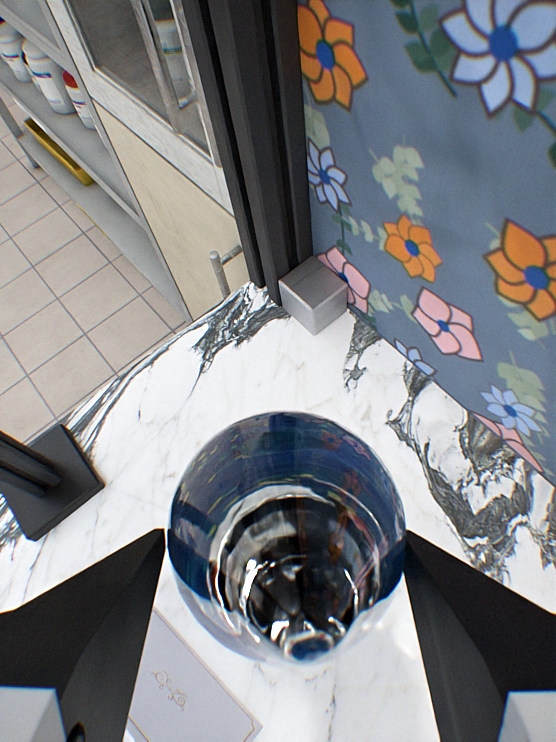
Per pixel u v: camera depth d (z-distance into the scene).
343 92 0.244
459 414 0.351
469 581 0.098
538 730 0.059
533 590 0.295
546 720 0.061
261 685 0.287
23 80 1.298
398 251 0.294
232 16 0.212
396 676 0.282
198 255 0.824
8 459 0.293
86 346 1.519
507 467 0.330
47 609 0.086
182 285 1.093
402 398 0.361
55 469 0.350
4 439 0.298
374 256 0.319
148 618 0.111
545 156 0.180
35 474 0.321
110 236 1.529
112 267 1.655
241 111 0.253
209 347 0.397
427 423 0.350
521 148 0.186
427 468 0.336
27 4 0.808
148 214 0.918
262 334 0.398
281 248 0.353
